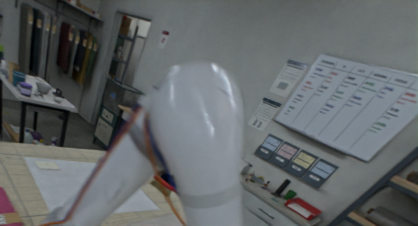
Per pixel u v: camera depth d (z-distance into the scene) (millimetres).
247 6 2480
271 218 2164
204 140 229
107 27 4282
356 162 2005
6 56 4092
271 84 2410
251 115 2599
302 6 2136
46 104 2169
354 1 1885
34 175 1062
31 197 928
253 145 2626
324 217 2226
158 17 3380
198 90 229
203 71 239
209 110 224
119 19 4091
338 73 2006
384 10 1773
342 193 2103
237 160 244
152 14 3455
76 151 1449
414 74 1696
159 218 1146
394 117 1800
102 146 4320
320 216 2249
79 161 1350
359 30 1886
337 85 2021
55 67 4629
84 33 4067
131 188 417
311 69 2140
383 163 1886
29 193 944
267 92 2448
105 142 3907
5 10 3706
